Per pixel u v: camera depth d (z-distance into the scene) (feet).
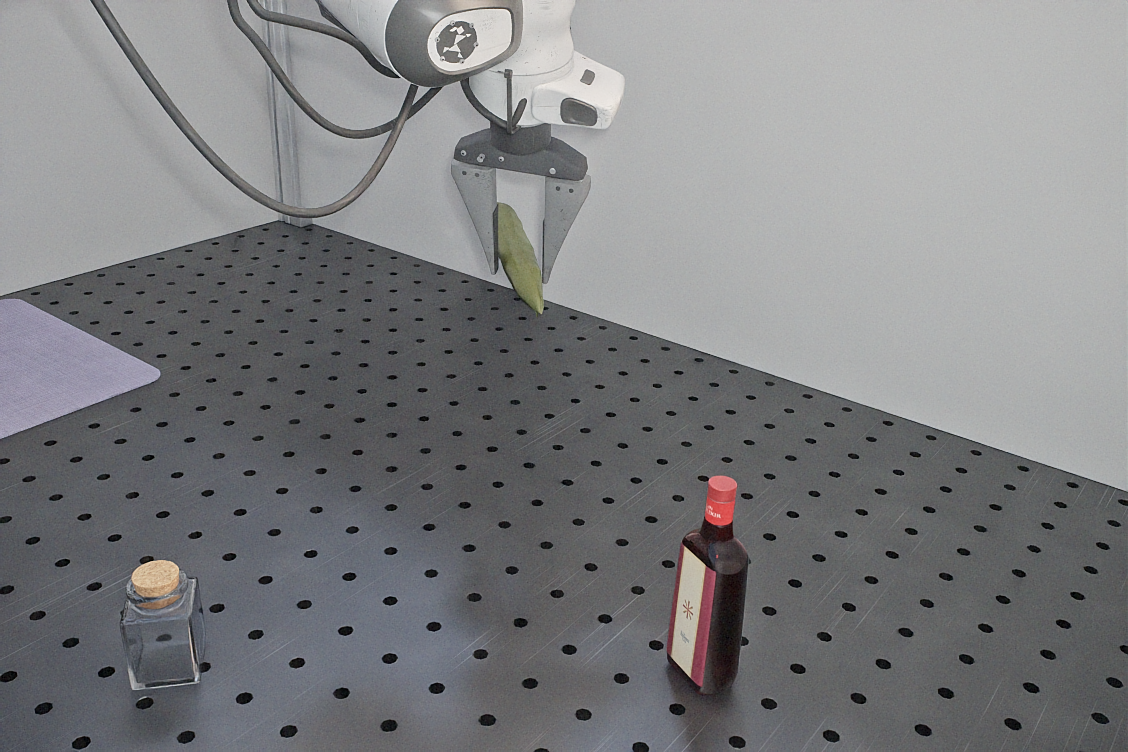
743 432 3.817
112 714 2.445
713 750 2.419
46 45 4.531
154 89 2.002
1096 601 2.984
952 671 2.694
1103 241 3.327
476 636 2.746
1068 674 2.700
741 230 4.136
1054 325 3.509
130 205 5.087
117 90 4.855
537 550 3.105
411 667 2.630
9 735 2.373
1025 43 3.277
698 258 4.306
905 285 3.789
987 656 2.752
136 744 2.365
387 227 5.437
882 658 2.730
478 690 2.566
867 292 3.890
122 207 5.056
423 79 2.528
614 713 2.514
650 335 4.588
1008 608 2.940
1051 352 3.545
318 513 3.235
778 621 2.850
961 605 2.945
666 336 4.543
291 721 2.448
